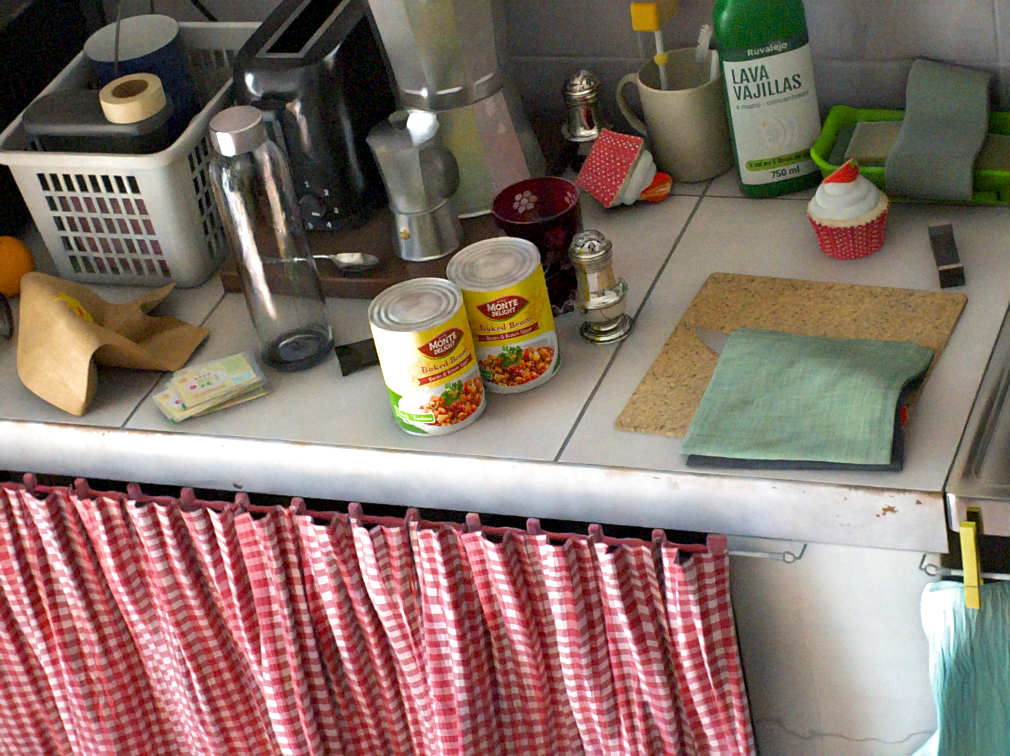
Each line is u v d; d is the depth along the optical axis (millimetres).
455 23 2148
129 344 2127
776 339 2007
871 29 2205
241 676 2210
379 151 2145
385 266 2204
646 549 1923
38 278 2221
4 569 2196
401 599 2045
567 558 1949
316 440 2043
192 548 2124
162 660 2214
